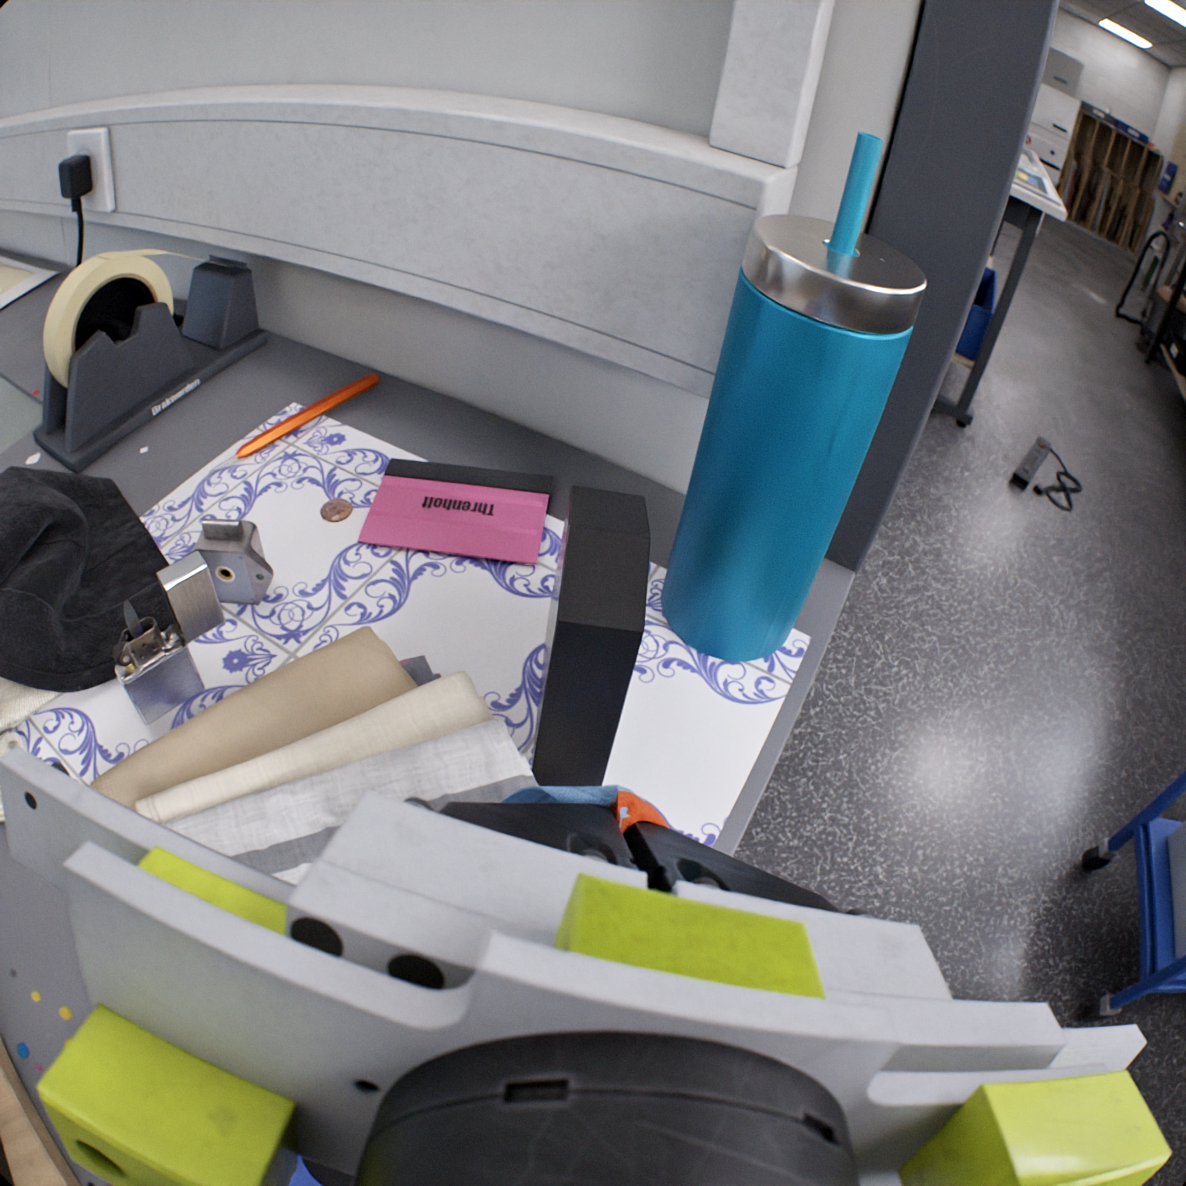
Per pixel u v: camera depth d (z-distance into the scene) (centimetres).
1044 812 136.6
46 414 42.9
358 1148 7.2
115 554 37.8
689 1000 6.5
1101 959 112.1
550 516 44.6
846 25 25.7
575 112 33.5
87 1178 16.1
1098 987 107.8
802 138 29.8
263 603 37.6
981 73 23.8
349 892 8.0
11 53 49.0
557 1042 6.2
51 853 8.8
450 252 38.1
